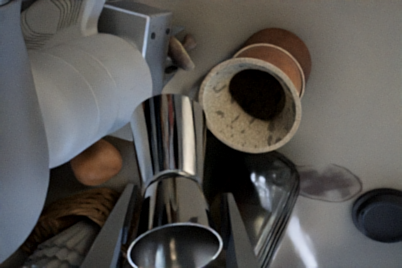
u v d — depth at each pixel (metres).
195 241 0.204
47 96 0.218
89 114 0.239
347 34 0.452
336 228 0.593
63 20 0.291
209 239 0.199
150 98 0.234
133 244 0.184
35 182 0.169
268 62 0.388
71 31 0.293
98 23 0.323
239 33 0.477
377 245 0.593
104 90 0.257
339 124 0.508
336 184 0.554
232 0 0.459
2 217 0.153
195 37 0.491
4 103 0.141
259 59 0.390
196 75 0.516
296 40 0.452
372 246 0.595
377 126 0.499
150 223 0.172
